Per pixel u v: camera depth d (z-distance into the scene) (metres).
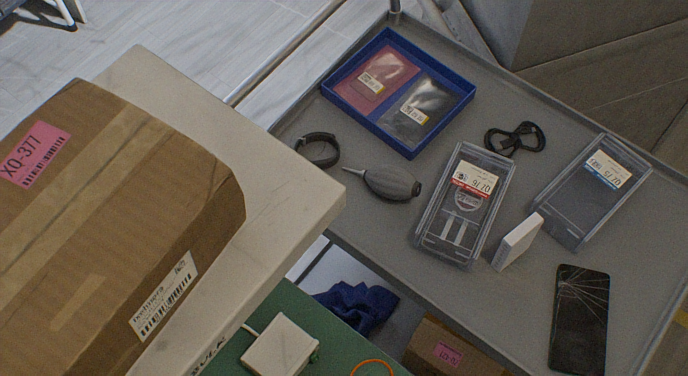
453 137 1.142
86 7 2.350
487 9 1.285
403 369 1.005
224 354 1.012
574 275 1.017
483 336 0.957
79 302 0.524
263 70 1.092
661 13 1.310
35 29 2.300
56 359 0.503
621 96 1.545
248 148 0.710
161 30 2.306
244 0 2.376
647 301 1.008
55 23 2.314
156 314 0.585
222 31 2.308
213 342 0.617
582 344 0.966
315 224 0.673
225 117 0.728
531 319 0.993
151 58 0.765
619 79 1.472
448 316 0.973
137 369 0.599
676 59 1.495
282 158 0.705
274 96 2.182
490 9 1.273
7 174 0.577
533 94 1.177
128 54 0.767
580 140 1.143
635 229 1.065
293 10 2.358
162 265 0.550
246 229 0.665
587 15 1.220
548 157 1.126
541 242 1.052
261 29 2.314
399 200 1.064
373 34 1.243
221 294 0.633
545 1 1.138
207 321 0.621
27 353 0.505
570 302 0.996
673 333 1.828
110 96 0.618
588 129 1.149
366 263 1.033
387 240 1.049
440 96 1.173
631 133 1.747
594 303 0.996
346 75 1.198
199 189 0.574
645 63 1.456
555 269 1.031
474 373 1.488
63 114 0.609
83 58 2.244
